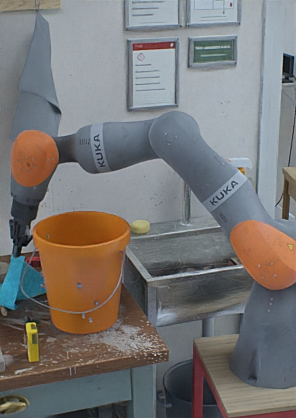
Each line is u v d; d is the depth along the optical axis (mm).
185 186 2681
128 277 2578
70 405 2060
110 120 2588
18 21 2383
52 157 2137
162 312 2384
